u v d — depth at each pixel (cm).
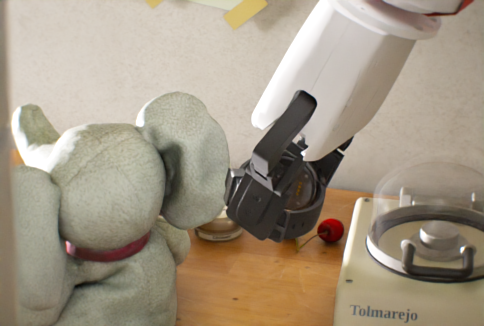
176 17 118.2
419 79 113.4
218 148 86.6
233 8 115.8
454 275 82.7
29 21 123.1
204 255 106.4
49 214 79.4
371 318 85.9
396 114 115.6
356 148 118.3
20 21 123.4
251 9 115.3
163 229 90.4
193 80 120.4
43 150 87.7
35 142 88.8
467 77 112.0
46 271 79.7
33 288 79.0
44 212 79.2
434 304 85.1
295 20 114.7
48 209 79.4
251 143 121.4
